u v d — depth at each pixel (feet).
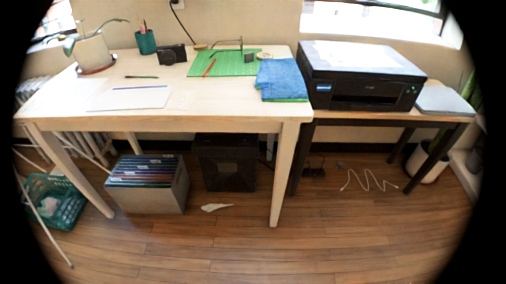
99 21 2.900
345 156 4.653
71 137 3.819
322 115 2.476
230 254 3.133
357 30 3.178
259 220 3.554
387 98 2.439
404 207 3.643
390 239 3.214
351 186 4.046
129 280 2.789
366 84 2.209
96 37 2.347
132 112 1.807
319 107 2.438
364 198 3.832
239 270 2.957
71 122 2.010
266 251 3.165
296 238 3.311
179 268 2.962
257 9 2.824
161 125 2.014
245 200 3.846
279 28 2.994
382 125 2.703
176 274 2.896
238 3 2.775
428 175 3.853
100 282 2.718
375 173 4.273
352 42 3.079
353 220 3.510
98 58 2.468
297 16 2.869
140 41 2.741
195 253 3.138
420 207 3.618
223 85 2.156
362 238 3.262
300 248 3.188
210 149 3.130
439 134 3.551
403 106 2.379
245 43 3.160
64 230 3.287
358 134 4.364
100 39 2.414
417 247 3.063
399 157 4.600
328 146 4.617
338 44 2.763
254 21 2.937
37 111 1.875
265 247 3.212
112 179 3.127
